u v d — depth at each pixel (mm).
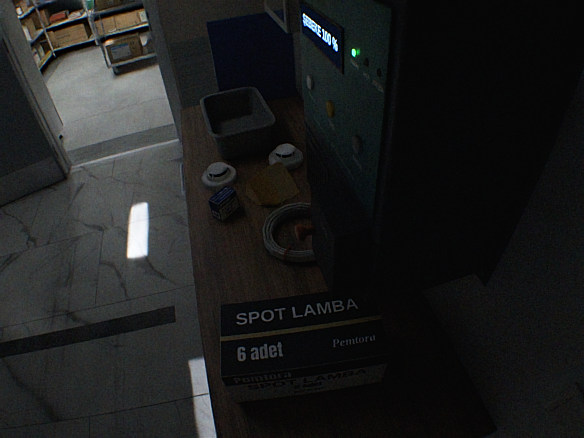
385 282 451
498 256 477
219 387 637
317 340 564
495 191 385
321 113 470
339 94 386
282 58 1262
